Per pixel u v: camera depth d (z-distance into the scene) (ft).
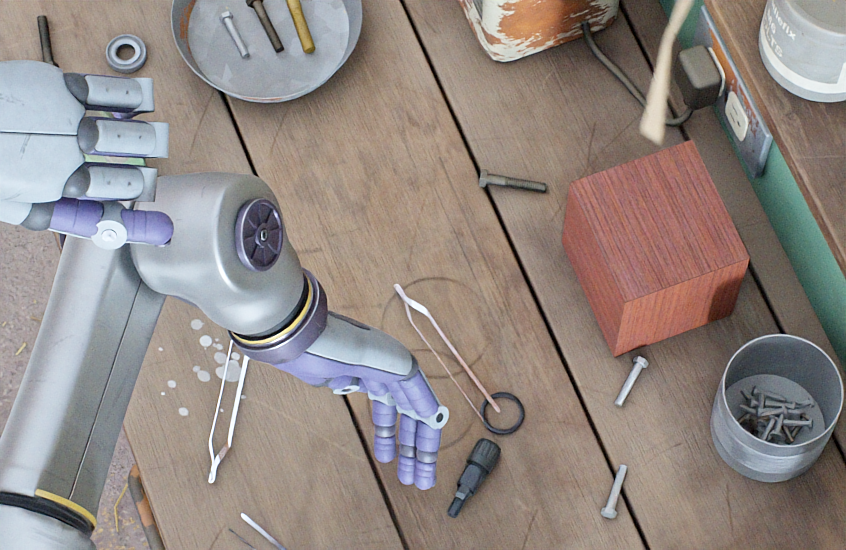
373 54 5.906
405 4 5.977
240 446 5.466
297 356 4.766
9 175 3.729
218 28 5.925
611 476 5.440
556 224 5.710
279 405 5.509
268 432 5.481
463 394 5.512
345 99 5.852
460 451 5.463
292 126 5.819
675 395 5.524
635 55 5.909
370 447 5.468
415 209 5.725
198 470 5.440
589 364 5.556
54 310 4.543
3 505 4.331
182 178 4.559
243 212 4.479
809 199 5.242
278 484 5.427
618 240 5.324
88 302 4.517
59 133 3.741
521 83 5.873
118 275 4.559
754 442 5.238
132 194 3.883
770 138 5.452
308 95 5.856
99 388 4.511
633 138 5.810
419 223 5.709
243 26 5.927
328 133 5.812
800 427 5.454
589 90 5.866
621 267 5.296
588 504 5.410
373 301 5.622
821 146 5.267
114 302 4.549
